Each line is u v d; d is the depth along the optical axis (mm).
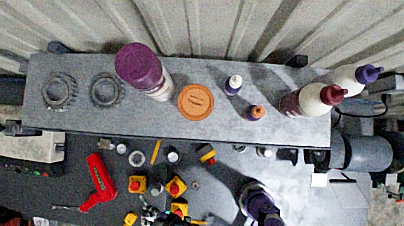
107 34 471
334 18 332
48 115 484
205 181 871
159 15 371
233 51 528
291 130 489
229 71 497
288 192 873
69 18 384
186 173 873
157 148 874
